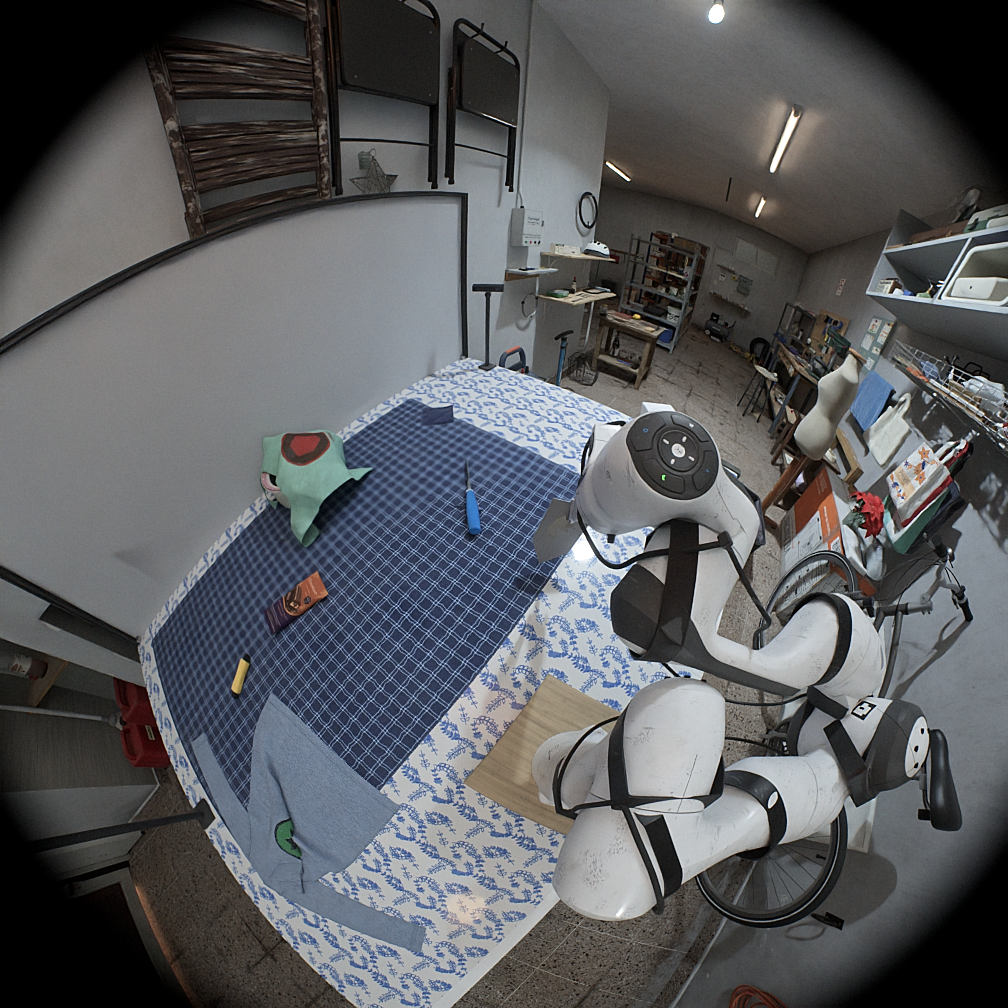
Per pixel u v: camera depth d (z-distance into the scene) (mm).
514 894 231
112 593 280
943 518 347
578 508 359
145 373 267
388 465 887
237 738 339
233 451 631
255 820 221
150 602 420
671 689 206
